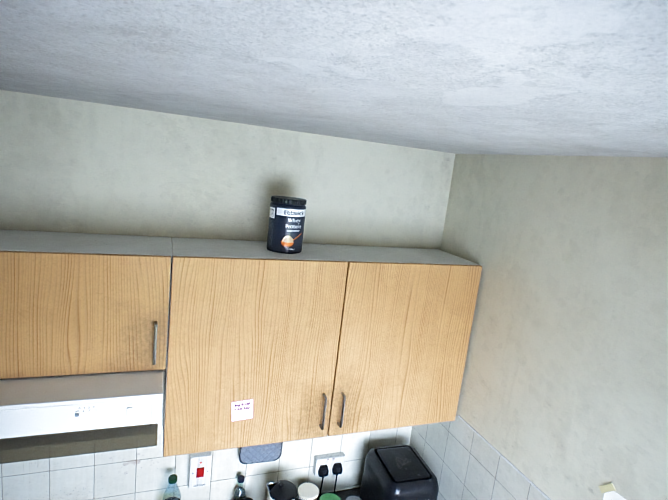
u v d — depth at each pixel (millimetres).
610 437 1251
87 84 993
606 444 1262
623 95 521
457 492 1871
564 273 1418
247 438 1554
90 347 1309
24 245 1270
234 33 445
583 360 1341
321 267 1518
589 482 1306
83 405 1202
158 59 620
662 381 1128
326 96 779
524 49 391
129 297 1319
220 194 1663
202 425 1485
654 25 306
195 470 1817
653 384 1149
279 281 1475
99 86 1005
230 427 1523
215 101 1040
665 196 1141
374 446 2169
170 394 1424
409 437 2236
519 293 1594
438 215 2022
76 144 1467
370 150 1839
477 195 1833
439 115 854
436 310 1729
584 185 1364
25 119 1404
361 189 1861
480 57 431
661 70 407
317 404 1626
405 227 1974
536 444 1494
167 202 1603
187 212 1635
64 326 1273
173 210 1616
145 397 1257
